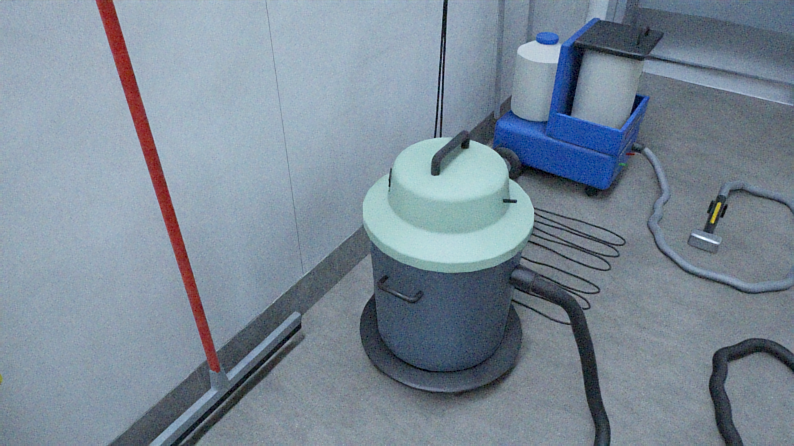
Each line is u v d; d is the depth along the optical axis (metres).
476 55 2.292
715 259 2.077
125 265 1.224
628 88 2.122
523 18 2.561
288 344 1.783
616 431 1.549
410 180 1.341
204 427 1.562
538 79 2.254
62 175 1.041
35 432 1.180
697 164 2.561
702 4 3.168
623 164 2.235
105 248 1.169
